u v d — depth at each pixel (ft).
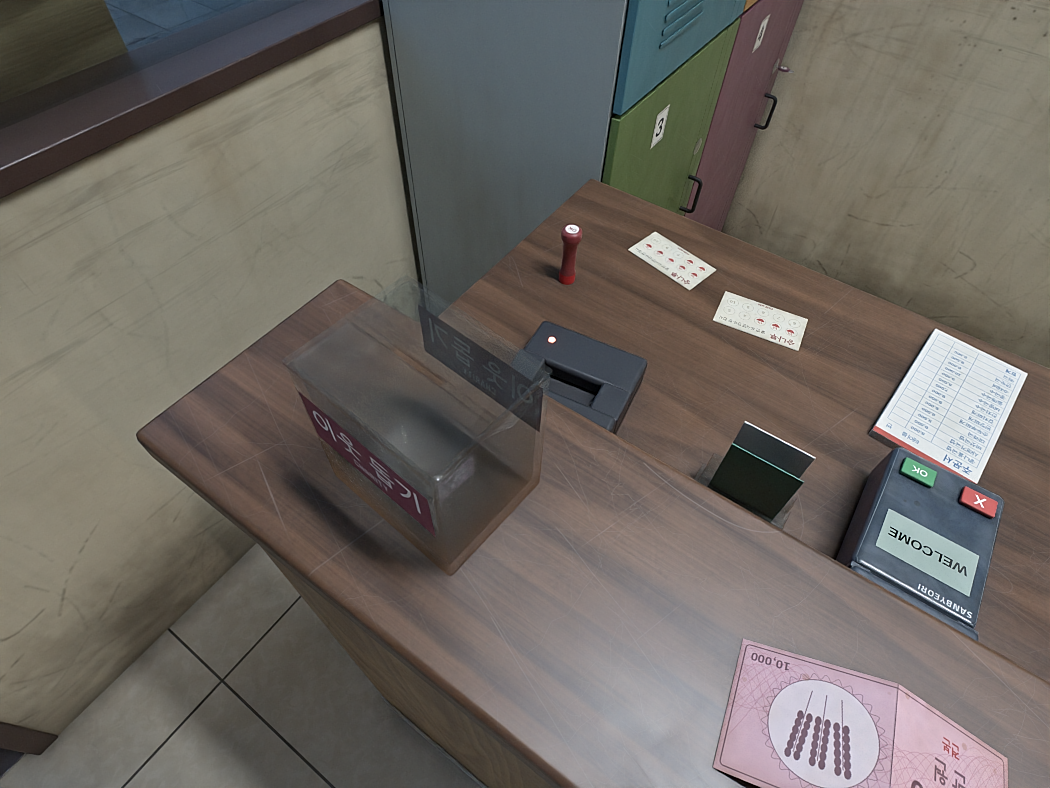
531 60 2.876
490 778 2.797
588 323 2.067
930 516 1.481
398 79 3.468
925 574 1.392
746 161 5.711
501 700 0.974
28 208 2.347
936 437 1.785
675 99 3.296
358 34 3.226
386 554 1.116
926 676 1.013
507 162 3.394
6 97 2.571
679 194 4.276
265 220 3.306
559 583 1.092
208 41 2.823
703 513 1.182
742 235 6.250
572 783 0.910
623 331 2.049
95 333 2.813
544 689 0.986
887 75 4.623
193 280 3.112
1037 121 4.285
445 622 1.045
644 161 3.360
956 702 0.990
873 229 5.439
